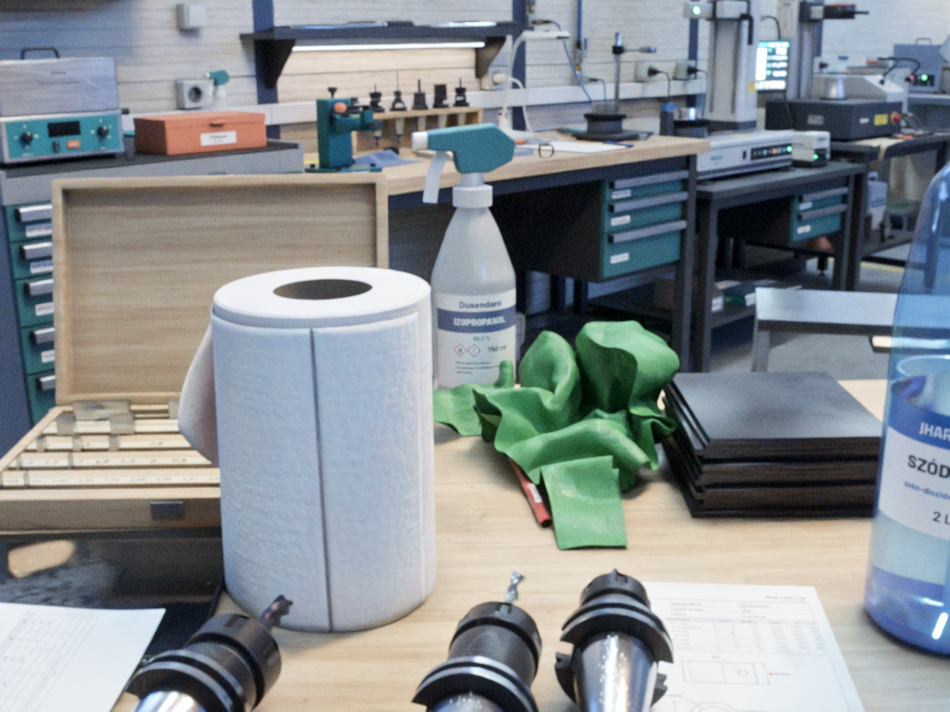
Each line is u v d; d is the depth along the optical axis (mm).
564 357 948
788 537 773
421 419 659
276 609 616
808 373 934
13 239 2109
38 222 2138
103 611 656
